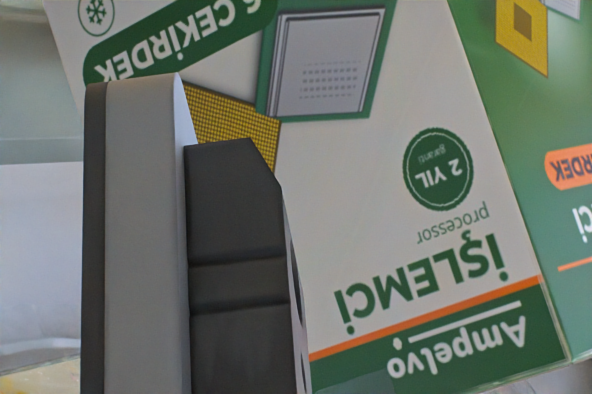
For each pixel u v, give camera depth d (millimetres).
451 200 301
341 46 311
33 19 450
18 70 501
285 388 113
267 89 323
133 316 113
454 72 297
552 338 292
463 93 297
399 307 310
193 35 332
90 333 113
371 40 307
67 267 662
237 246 121
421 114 303
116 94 126
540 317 293
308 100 317
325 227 318
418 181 305
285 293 118
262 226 122
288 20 318
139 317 113
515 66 307
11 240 635
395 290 310
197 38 332
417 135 304
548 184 302
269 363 115
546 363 293
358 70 310
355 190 313
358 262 315
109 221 119
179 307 114
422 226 305
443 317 305
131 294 115
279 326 116
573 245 302
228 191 124
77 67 352
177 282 115
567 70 321
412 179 305
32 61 496
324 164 317
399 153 306
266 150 324
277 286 118
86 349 112
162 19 337
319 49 314
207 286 119
